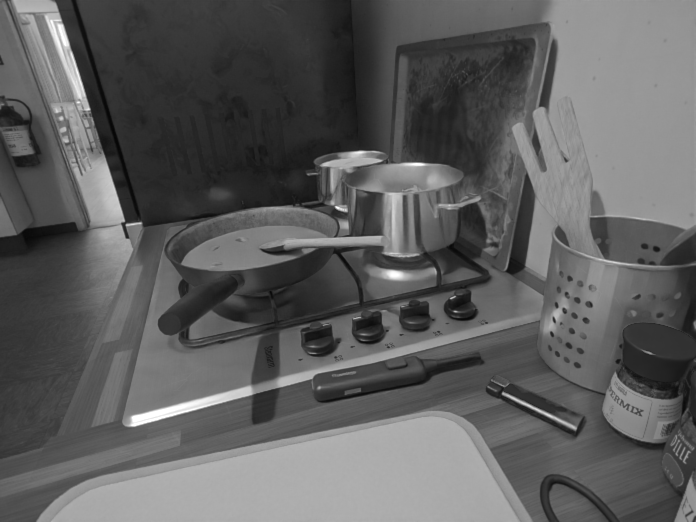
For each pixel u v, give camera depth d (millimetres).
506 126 604
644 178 435
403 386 424
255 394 429
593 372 392
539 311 520
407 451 340
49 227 3734
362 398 413
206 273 483
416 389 419
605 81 457
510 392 393
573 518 296
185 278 520
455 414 387
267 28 872
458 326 502
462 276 622
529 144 441
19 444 1589
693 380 282
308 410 404
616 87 446
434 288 573
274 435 379
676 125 396
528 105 537
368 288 608
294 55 906
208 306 363
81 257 3236
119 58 818
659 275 338
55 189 3643
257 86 908
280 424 390
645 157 430
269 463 338
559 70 512
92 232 3758
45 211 3685
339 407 404
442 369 444
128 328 560
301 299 592
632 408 332
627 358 329
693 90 378
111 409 424
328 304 574
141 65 833
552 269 407
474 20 648
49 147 3511
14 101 3337
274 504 307
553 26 491
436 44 731
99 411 423
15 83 3298
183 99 876
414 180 711
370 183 703
